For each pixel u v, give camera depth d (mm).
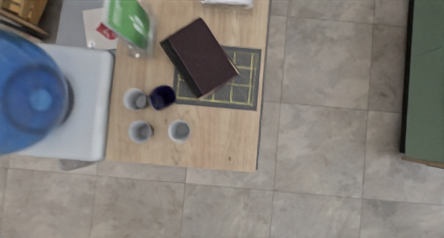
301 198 1598
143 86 664
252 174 1601
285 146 1609
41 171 1592
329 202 1598
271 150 1608
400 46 1638
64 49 638
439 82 1294
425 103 1371
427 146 1333
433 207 1602
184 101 660
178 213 1589
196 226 1587
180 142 659
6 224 1579
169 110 662
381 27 1642
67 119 627
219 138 661
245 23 672
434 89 1321
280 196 1598
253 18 673
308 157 1608
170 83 665
